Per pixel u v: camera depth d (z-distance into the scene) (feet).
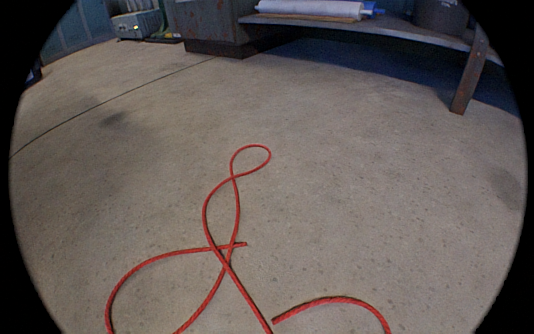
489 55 1.644
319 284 1.012
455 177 1.443
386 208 1.301
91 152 1.945
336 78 2.841
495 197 1.283
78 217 1.378
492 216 1.182
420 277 0.988
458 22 1.972
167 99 2.677
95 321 0.906
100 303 0.972
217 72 3.289
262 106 2.361
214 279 1.057
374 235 1.177
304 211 1.324
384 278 1.005
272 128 2.027
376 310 0.882
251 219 1.304
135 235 1.262
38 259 1.136
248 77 3.036
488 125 1.913
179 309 0.958
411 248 1.102
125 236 1.259
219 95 2.645
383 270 1.033
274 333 0.874
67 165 1.825
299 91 2.591
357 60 3.390
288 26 4.137
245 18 3.095
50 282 1.034
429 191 1.371
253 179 1.551
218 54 3.948
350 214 1.288
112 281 1.057
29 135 2.392
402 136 1.827
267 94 2.579
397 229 1.191
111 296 0.975
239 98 2.545
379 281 0.997
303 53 3.786
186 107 2.465
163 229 1.286
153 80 3.279
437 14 2.014
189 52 4.418
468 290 0.905
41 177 1.728
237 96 2.589
